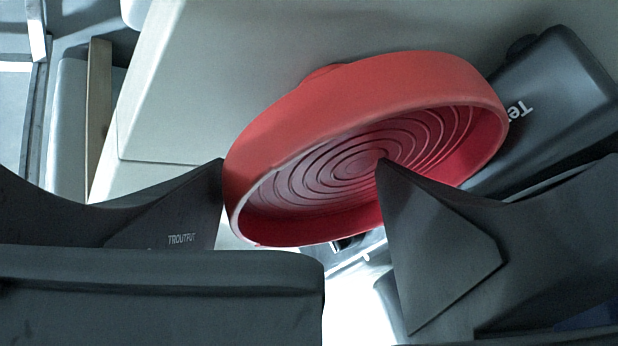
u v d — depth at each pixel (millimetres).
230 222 129
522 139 173
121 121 172
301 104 101
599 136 169
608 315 151
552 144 165
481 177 190
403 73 99
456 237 79
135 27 681
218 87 151
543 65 162
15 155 1311
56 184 796
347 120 94
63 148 848
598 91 147
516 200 222
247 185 109
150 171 190
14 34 900
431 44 170
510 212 60
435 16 153
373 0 135
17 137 1236
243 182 110
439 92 97
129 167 180
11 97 1077
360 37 151
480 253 69
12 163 1343
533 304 55
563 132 160
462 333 79
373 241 246
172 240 93
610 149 207
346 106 95
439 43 171
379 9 140
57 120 881
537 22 178
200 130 173
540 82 164
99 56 988
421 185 103
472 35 173
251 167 107
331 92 98
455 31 166
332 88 99
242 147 112
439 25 159
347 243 240
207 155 193
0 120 1137
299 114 100
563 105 158
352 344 860
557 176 217
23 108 1135
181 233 100
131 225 71
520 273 57
